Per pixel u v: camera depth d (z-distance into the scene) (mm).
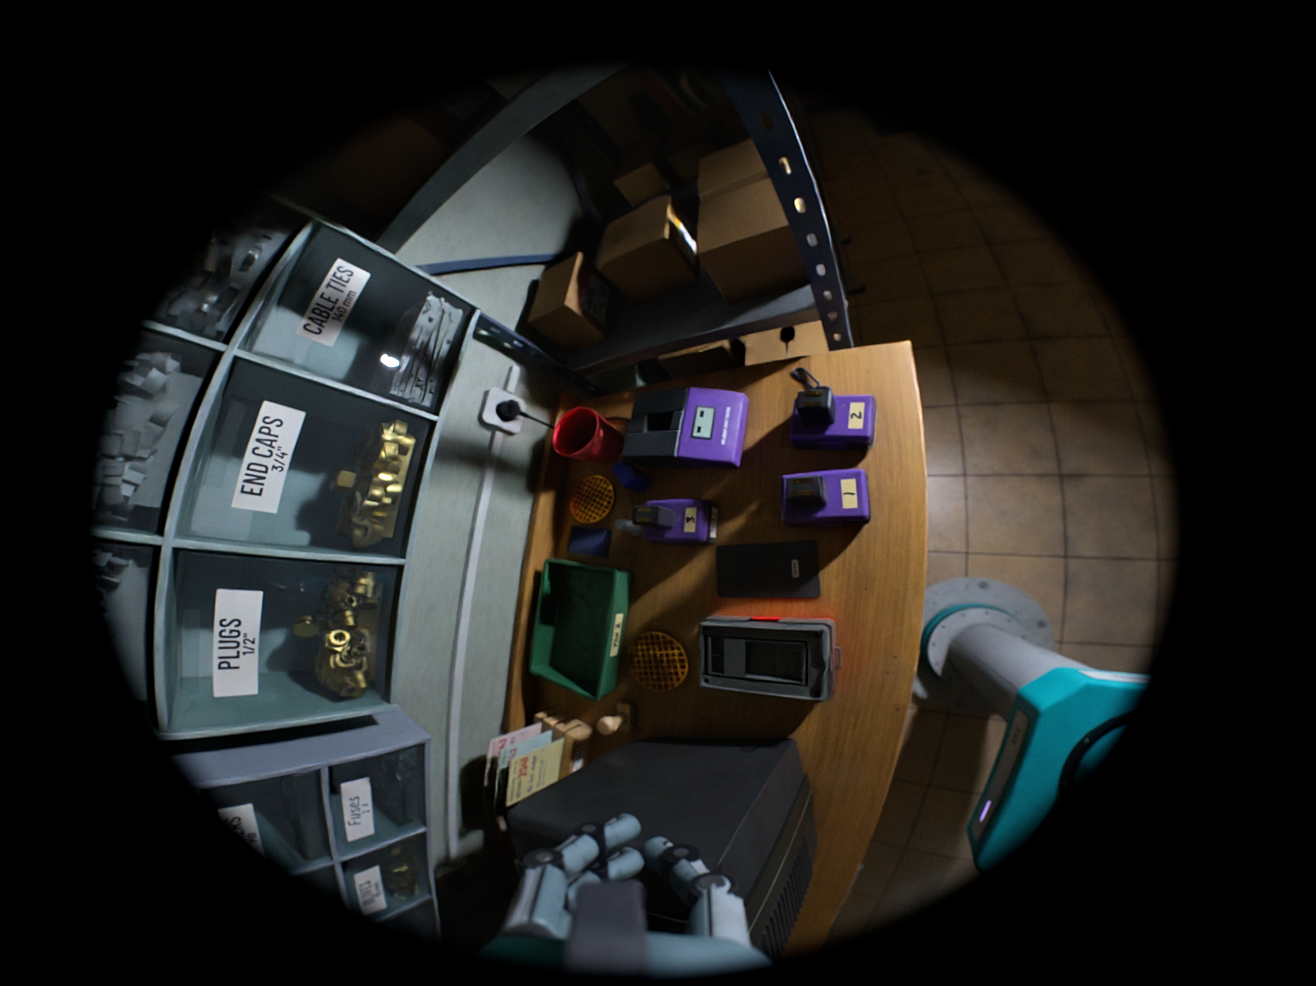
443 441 523
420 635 495
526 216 600
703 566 517
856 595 397
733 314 490
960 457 997
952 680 797
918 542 369
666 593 542
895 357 413
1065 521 789
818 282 366
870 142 1281
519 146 549
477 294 542
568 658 619
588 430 659
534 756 484
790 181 239
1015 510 880
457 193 471
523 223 597
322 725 308
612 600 534
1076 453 787
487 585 596
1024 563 842
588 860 103
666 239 454
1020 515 869
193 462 202
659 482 590
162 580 178
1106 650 652
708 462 503
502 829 507
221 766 190
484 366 571
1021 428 893
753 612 463
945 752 838
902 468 392
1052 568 792
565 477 712
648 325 583
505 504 624
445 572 532
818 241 304
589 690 544
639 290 577
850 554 410
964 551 950
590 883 57
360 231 369
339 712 285
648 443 528
